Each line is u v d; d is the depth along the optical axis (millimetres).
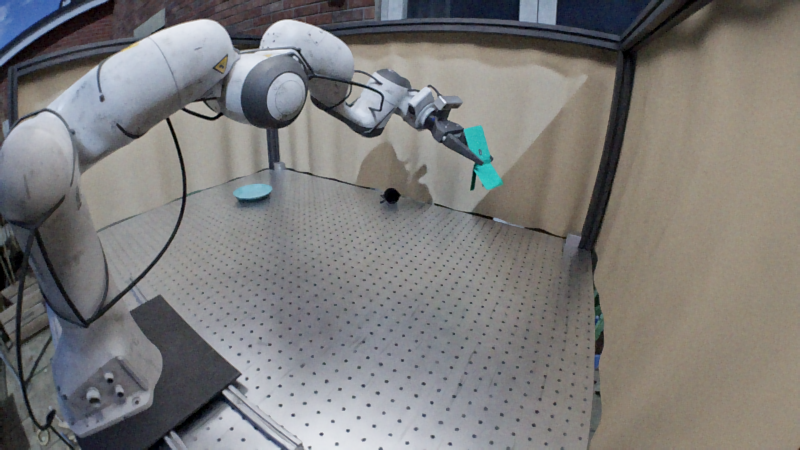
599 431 308
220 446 298
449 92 928
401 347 499
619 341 389
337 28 973
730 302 150
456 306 605
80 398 222
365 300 607
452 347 501
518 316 574
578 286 663
